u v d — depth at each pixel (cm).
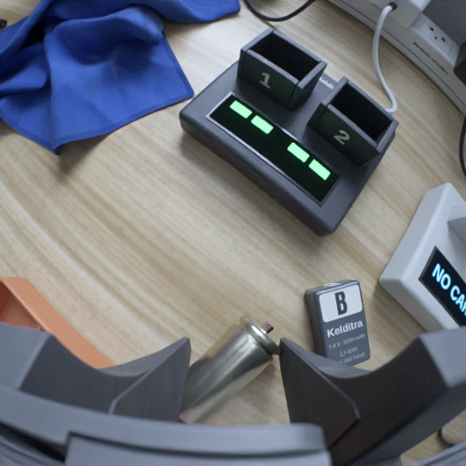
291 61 13.5
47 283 14.6
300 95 12.8
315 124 13.8
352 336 13.9
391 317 16.1
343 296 14.1
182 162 15.9
